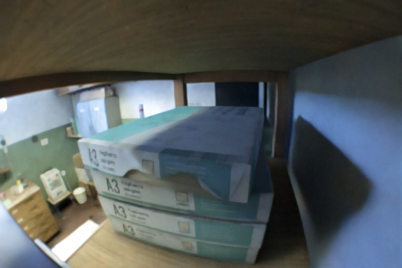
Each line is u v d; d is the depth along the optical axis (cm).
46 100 225.0
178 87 68.1
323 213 26.0
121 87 236.1
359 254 12.1
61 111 261.3
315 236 27.1
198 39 17.8
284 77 54.9
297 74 49.6
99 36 11.7
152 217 25.1
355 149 18.0
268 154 73.2
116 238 30.2
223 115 40.2
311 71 35.8
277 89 57.3
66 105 271.2
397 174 9.2
